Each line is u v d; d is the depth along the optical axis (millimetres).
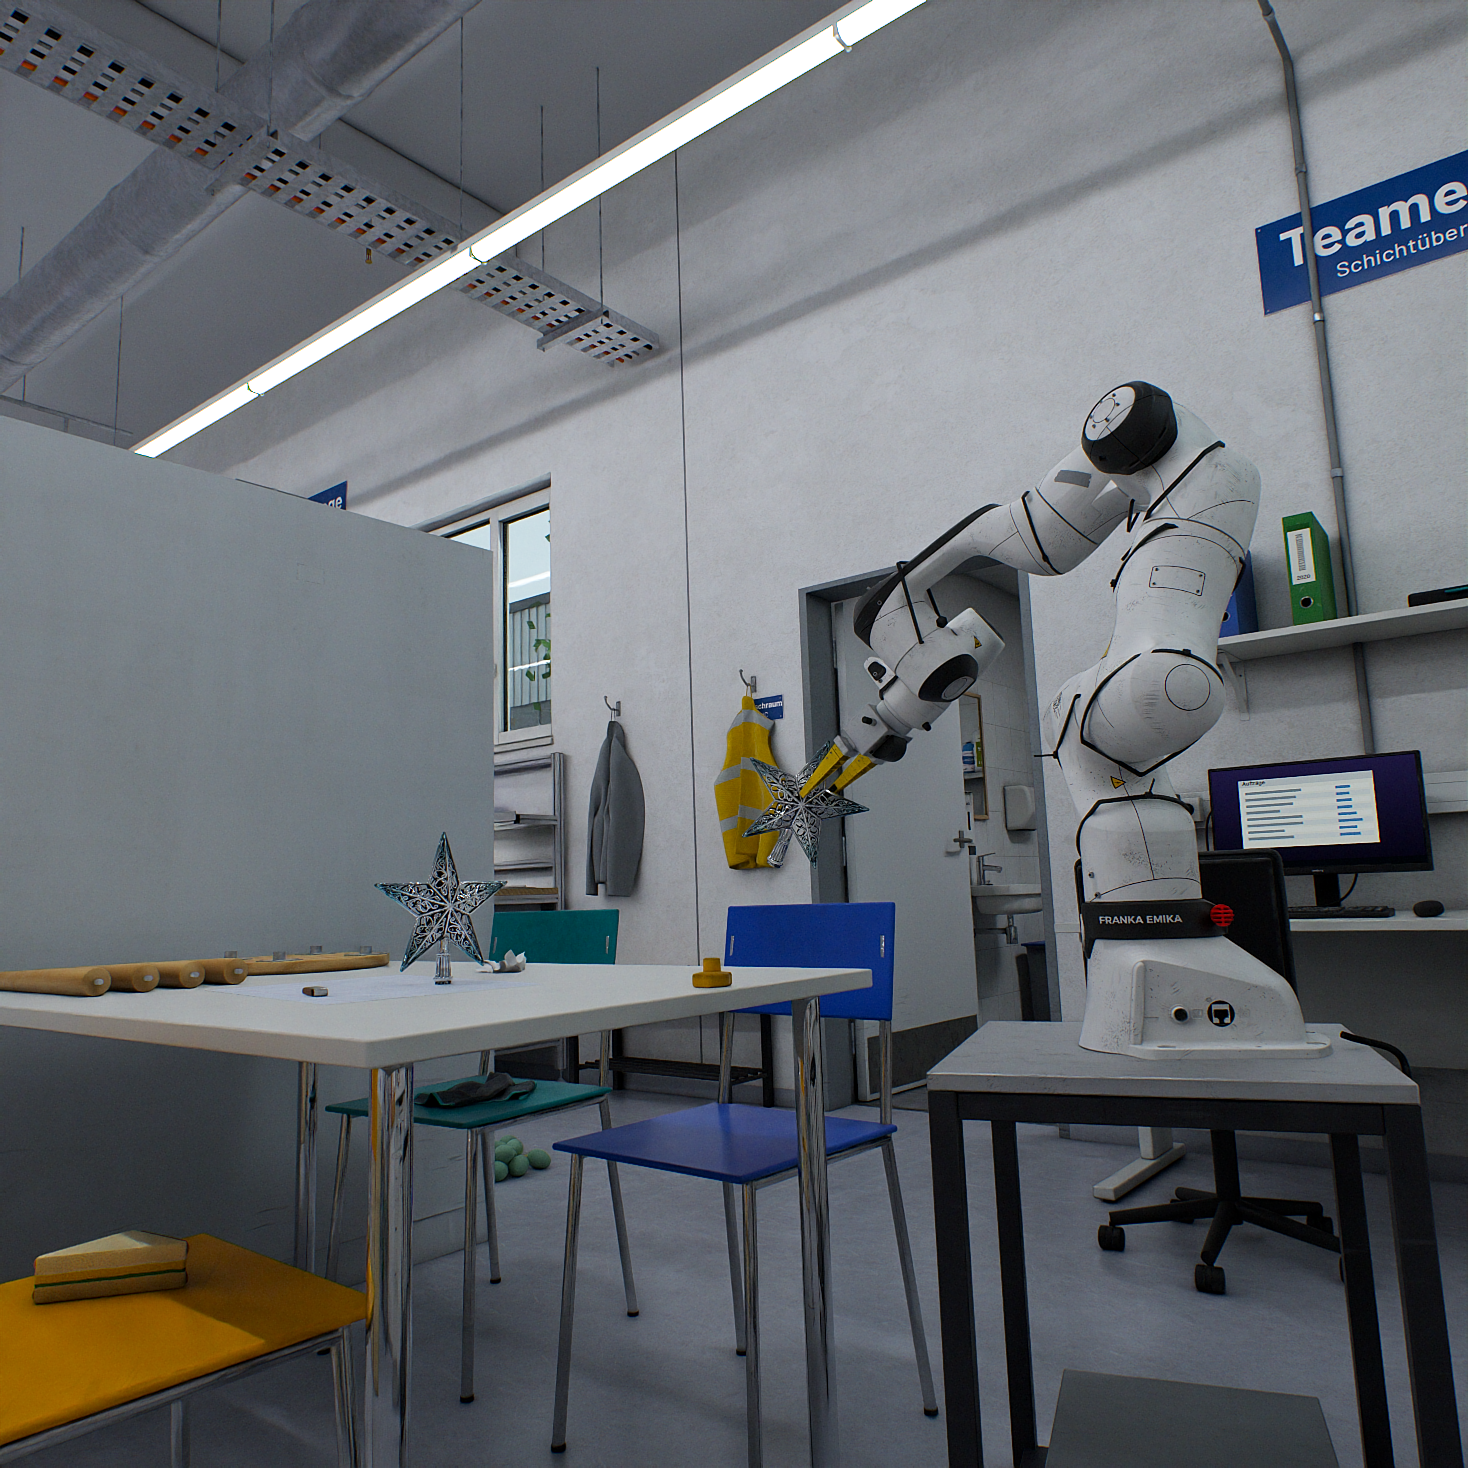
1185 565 1102
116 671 2231
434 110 5137
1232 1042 1006
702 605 4890
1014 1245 1255
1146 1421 1070
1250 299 3542
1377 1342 1123
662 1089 4768
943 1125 960
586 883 4973
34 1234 2005
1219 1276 2240
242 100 4081
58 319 5375
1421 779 2908
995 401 4079
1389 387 3270
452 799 2840
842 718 4632
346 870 2581
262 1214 2333
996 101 4195
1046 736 1219
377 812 2663
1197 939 1038
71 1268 1117
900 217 4421
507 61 4853
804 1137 1483
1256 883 2269
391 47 3745
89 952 2131
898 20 4519
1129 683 1021
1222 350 3582
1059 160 4008
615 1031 4917
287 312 6830
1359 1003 3015
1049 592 3877
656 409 5185
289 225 5963
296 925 2468
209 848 2336
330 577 2639
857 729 1612
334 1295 1102
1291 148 3507
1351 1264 1139
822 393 4583
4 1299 1124
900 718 1587
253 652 2465
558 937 2434
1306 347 3424
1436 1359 816
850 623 4711
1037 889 5588
